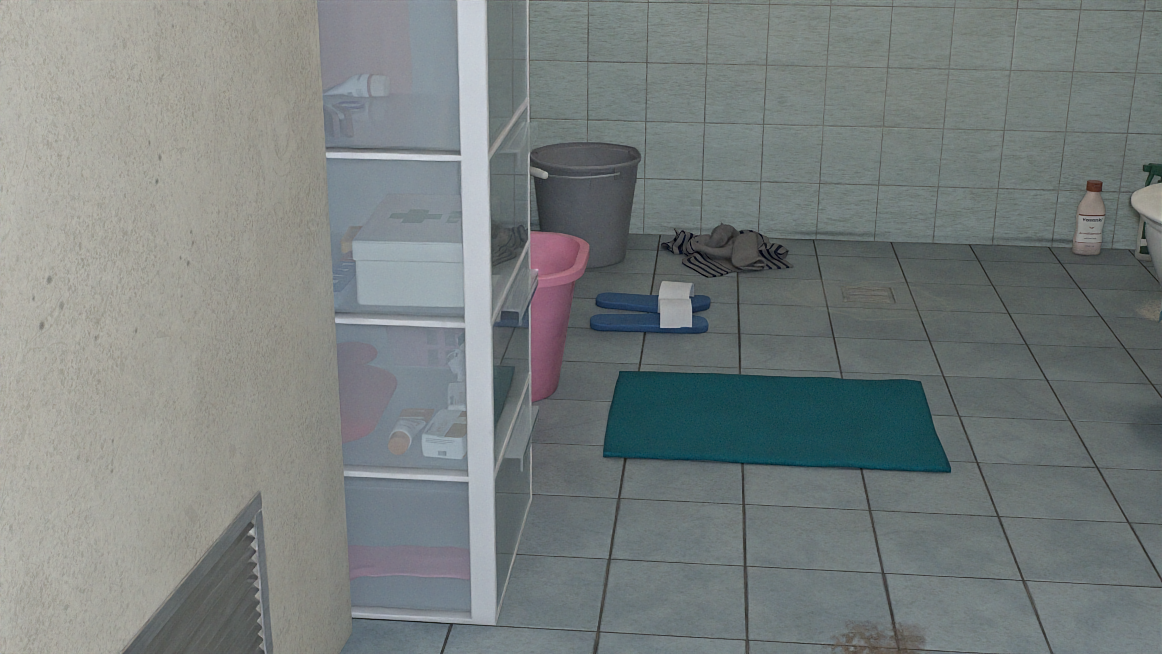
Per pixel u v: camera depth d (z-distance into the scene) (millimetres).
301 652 1720
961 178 3664
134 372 1244
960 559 2134
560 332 2661
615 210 3463
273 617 1619
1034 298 3303
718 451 2469
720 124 3677
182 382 1342
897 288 3368
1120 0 3482
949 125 3622
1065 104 3577
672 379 2788
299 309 1642
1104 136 3595
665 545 2171
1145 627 1957
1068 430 2589
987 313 3201
